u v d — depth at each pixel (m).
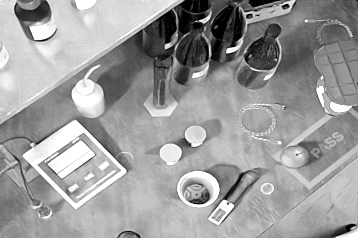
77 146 1.639
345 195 2.591
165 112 1.725
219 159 1.695
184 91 1.756
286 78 1.778
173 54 1.792
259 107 1.744
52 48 1.243
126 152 1.694
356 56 1.575
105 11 1.273
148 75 1.769
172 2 1.284
